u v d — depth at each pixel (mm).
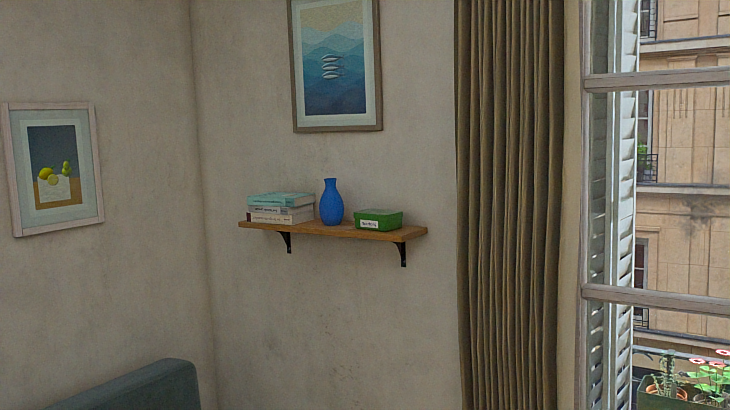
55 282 2027
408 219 1999
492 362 1709
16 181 1892
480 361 1728
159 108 2328
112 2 2149
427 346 2023
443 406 2019
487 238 1689
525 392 1668
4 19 1860
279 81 2218
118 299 2222
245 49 2286
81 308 2106
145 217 2299
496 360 1721
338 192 2052
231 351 2545
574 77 1532
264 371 2454
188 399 2221
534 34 1531
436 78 1879
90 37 2088
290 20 2132
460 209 1712
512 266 1656
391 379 2119
